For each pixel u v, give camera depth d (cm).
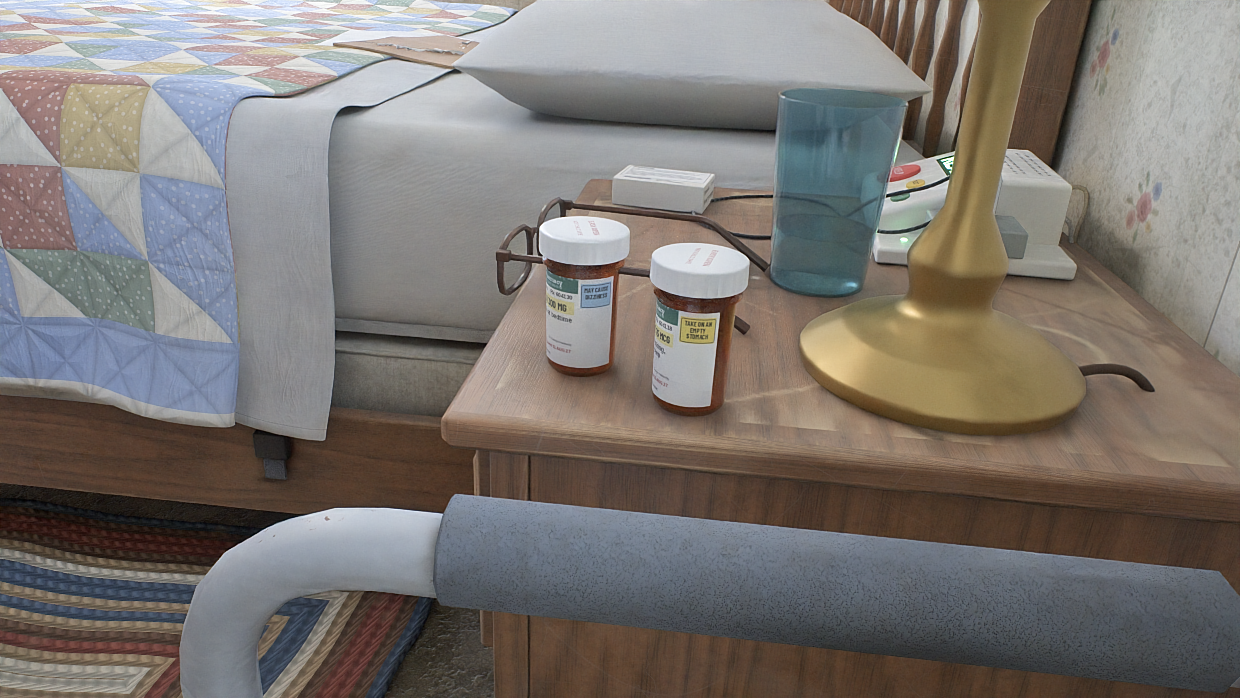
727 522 25.8
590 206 59.9
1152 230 59.9
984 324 42.3
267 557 26.4
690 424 39.1
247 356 93.7
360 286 94.2
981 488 37.3
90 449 103.1
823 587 24.2
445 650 111.1
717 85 86.3
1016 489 37.2
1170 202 57.9
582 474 41.0
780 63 85.7
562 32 87.5
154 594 117.2
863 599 24.0
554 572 24.8
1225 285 51.1
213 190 86.9
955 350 41.1
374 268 93.0
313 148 86.2
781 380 43.6
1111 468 37.2
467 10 202.5
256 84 98.4
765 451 37.9
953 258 41.1
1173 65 59.0
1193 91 56.3
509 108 100.4
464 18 189.8
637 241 63.3
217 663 28.4
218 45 125.4
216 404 92.1
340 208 90.7
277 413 94.4
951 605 23.8
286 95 97.7
